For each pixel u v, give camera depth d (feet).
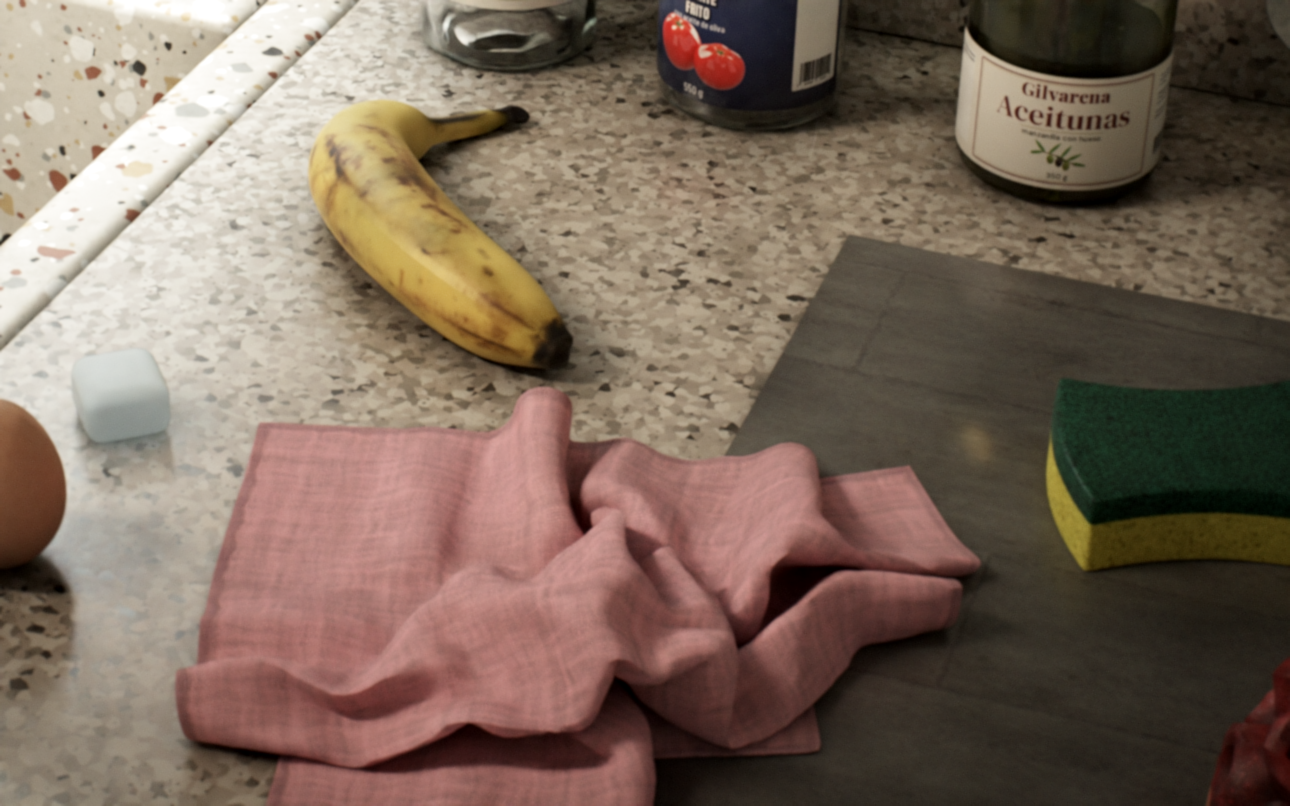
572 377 3.151
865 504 2.917
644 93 3.777
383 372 3.150
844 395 3.110
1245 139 3.699
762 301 3.307
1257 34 3.755
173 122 3.806
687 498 2.913
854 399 3.103
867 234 3.453
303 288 3.307
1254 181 3.596
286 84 3.774
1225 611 2.767
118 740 2.573
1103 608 2.770
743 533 2.796
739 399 3.118
